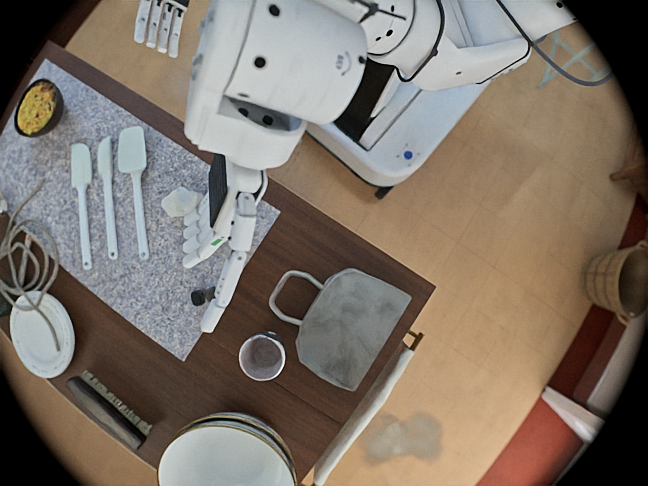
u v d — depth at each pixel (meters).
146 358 0.537
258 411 0.531
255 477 0.492
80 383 0.499
